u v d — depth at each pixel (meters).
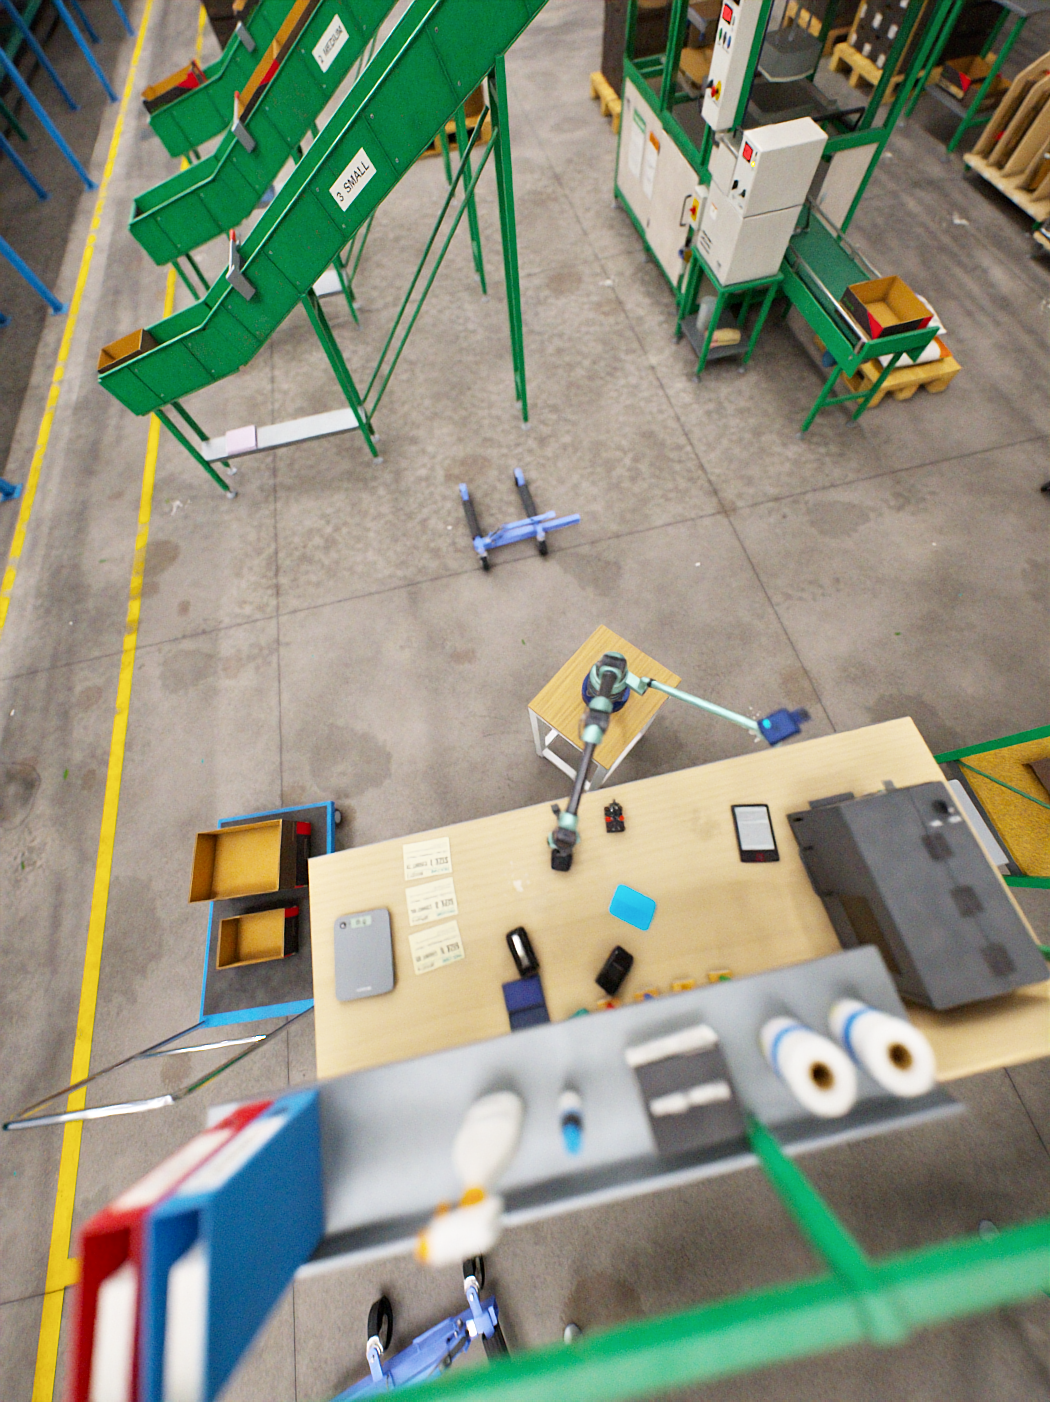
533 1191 0.718
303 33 2.398
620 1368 0.435
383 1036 1.156
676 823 1.287
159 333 2.394
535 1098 0.760
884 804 1.011
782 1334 0.435
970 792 1.849
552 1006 1.152
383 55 1.757
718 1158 0.694
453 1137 0.750
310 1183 0.710
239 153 2.720
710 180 2.705
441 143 4.096
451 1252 0.502
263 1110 0.758
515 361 2.921
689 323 3.180
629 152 3.549
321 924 1.262
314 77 2.532
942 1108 0.686
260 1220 0.601
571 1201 0.679
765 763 1.328
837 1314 0.437
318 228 2.005
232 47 3.427
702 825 1.280
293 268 2.110
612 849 1.275
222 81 3.375
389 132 1.798
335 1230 0.719
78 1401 0.488
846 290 2.404
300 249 2.055
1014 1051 0.775
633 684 1.389
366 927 1.234
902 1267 0.457
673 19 2.669
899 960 0.945
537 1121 0.749
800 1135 0.700
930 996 0.883
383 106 1.736
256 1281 0.573
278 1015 1.834
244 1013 1.845
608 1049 0.777
